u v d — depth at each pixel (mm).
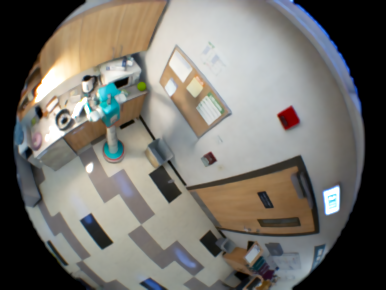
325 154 718
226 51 965
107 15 702
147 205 2335
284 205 1194
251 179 1405
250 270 1910
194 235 2467
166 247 2193
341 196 607
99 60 1179
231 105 1201
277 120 951
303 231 1066
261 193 1375
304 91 691
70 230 1553
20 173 706
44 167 1645
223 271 2372
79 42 757
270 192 1279
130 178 2366
